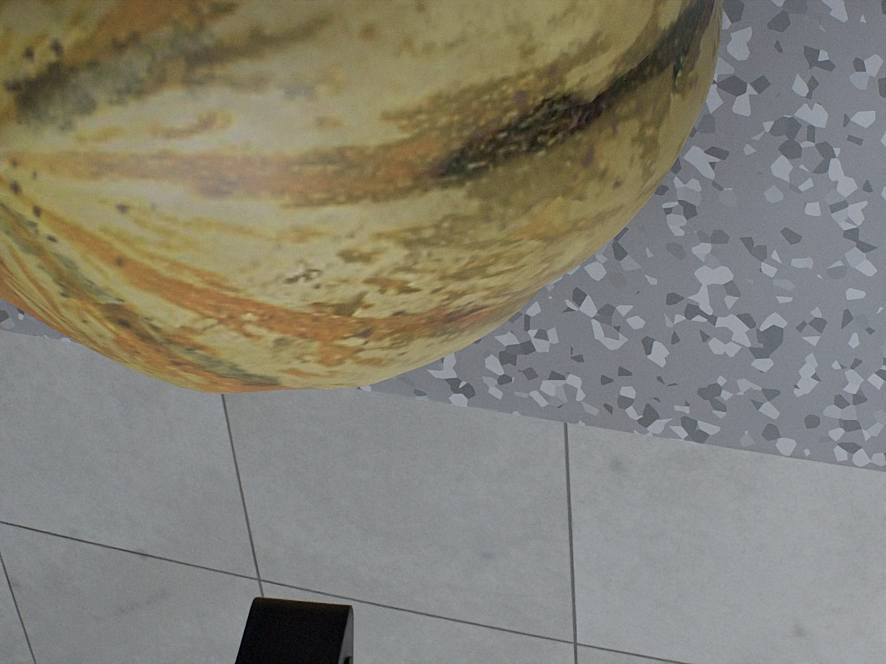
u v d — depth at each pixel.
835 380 0.227
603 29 0.142
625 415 0.243
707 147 0.214
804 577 1.469
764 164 0.213
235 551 1.708
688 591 1.525
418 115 0.136
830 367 0.226
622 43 0.145
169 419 1.633
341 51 0.131
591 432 1.460
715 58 0.170
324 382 0.170
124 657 1.881
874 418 0.229
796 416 0.233
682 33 0.157
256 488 1.644
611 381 0.241
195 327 0.153
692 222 0.221
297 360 0.163
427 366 0.251
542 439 1.483
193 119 0.134
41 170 0.138
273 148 0.135
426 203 0.144
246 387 0.173
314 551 1.667
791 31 0.201
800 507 1.427
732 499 1.447
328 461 1.589
